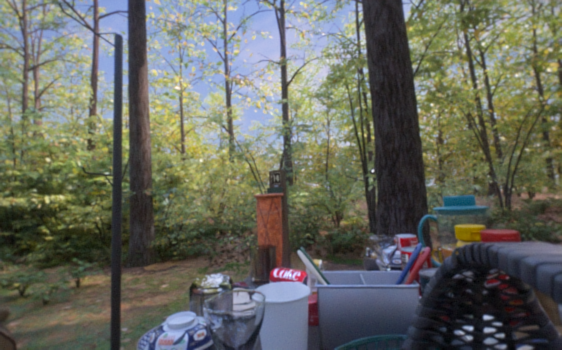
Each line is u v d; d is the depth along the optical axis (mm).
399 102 3214
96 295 3229
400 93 3207
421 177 3168
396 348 430
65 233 6595
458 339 181
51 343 2093
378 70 3359
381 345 434
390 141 3238
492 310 169
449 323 175
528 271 86
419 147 3210
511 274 98
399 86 3215
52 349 2001
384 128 3282
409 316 431
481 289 165
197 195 5365
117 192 1525
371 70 3457
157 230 5311
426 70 4414
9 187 6540
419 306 181
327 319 453
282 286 508
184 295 3052
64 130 13286
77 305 2923
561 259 84
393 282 515
